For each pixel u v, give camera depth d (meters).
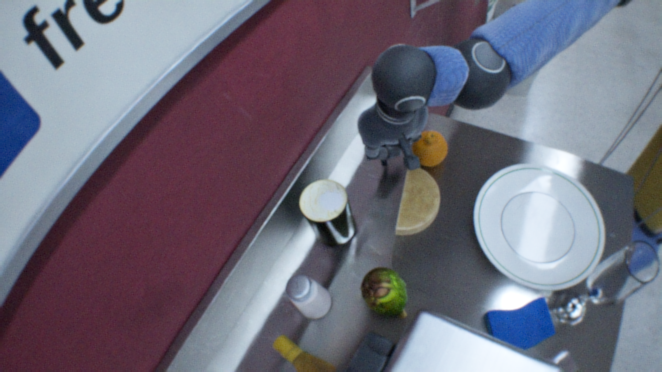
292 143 0.575
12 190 0.196
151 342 0.396
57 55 0.205
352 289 0.542
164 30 0.288
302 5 0.475
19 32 0.169
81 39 0.219
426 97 0.363
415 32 0.963
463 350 0.348
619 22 2.274
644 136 1.577
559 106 1.832
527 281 0.470
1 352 0.195
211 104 0.389
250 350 0.503
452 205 0.601
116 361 0.342
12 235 0.201
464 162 0.652
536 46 0.357
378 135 0.483
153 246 0.367
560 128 1.735
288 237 0.614
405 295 0.480
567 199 0.548
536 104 1.873
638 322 1.042
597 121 1.712
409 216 0.574
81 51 0.222
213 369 0.489
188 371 0.448
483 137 0.680
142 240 0.350
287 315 0.532
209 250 0.463
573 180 0.552
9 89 0.176
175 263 0.408
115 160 0.295
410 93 0.351
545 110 1.833
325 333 0.504
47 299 0.248
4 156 0.185
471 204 0.595
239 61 0.406
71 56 0.216
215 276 0.491
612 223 0.508
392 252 0.569
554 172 0.573
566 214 0.535
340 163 0.705
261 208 0.551
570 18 0.366
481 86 0.353
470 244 0.550
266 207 0.551
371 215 0.620
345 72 0.661
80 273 0.282
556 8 0.366
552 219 0.536
